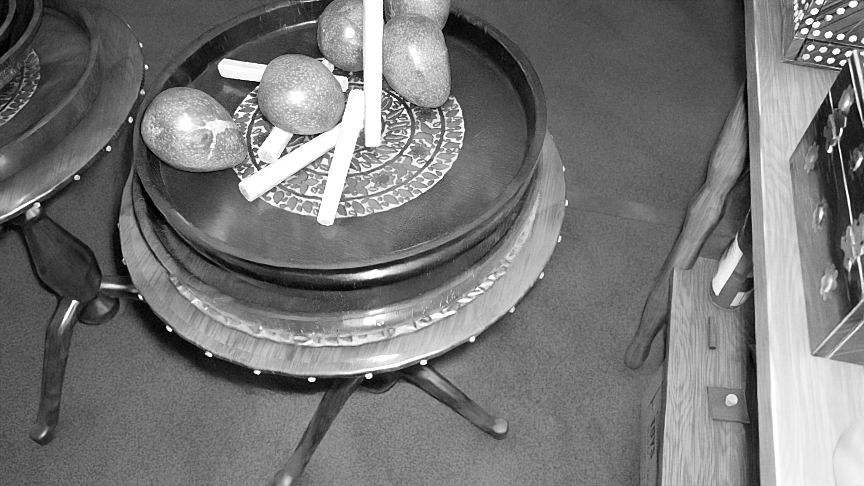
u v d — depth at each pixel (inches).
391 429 45.59
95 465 44.30
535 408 46.39
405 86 26.26
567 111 64.86
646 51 70.40
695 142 62.09
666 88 66.77
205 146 23.32
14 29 32.57
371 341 23.79
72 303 43.66
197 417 46.26
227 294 23.13
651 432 42.08
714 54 69.97
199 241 21.93
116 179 60.03
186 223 22.29
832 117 16.97
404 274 22.29
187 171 25.48
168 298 24.99
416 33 25.44
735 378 33.90
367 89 25.62
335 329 22.99
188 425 45.92
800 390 15.30
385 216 24.02
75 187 59.49
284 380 47.89
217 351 23.62
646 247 54.76
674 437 32.07
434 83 26.13
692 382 33.80
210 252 22.22
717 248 54.62
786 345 16.00
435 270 24.36
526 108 27.08
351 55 26.54
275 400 46.97
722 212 34.03
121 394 47.37
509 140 26.31
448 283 23.23
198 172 25.44
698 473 31.02
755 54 22.86
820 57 21.89
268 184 24.37
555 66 69.06
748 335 35.40
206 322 24.34
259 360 23.38
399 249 23.11
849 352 15.33
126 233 26.91
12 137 29.75
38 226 38.94
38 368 48.68
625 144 62.03
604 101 65.69
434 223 23.80
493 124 26.88
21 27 32.20
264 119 27.20
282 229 23.70
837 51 21.55
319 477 43.66
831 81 21.86
